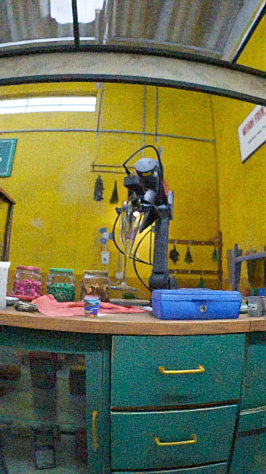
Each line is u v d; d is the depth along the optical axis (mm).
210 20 3299
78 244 3971
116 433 691
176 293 799
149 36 3775
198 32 3618
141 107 4346
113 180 4137
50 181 4039
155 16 3362
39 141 4098
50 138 4122
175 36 3569
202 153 4345
